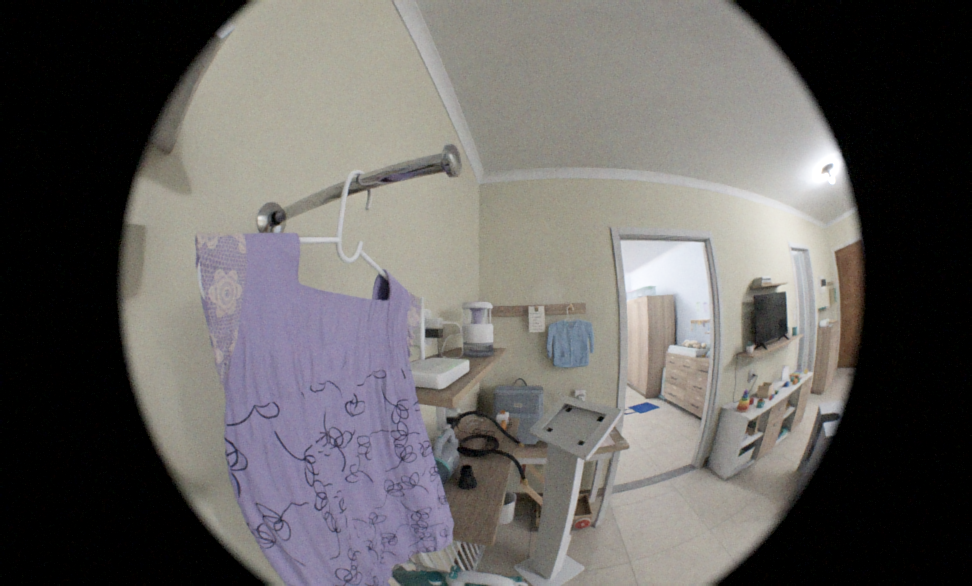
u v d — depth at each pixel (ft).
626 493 3.757
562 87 2.857
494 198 5.641
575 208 5.255
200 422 0.251
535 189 5.497
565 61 2.304
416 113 2.275
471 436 2.693
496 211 5.578
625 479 4.387
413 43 1.826
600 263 4.973
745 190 4.082
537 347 4.954
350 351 0.606
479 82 2.848
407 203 2.264
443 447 1.962
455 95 3.109
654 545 1.625
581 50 2.032
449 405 1.129
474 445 2.511
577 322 4.732
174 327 0.243
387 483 0.655
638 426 7.524
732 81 1.240
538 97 3.149
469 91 3.039
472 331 2.702
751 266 4.017
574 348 4.643
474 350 3.021
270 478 0.197
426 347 2.614
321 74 0.814
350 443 0.527
